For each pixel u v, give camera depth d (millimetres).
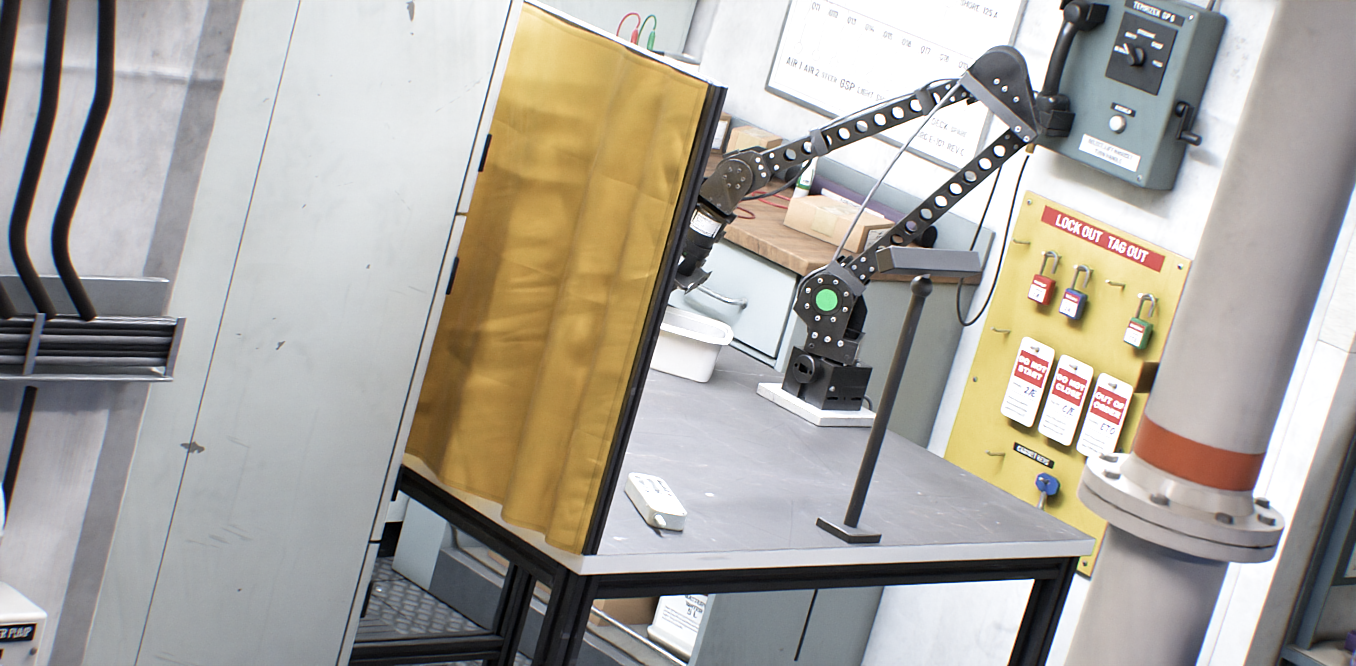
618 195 3480
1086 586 5264
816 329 4398
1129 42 5114
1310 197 2436
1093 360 5247
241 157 3279
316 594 3585
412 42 3385
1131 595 2522
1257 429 2490
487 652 4951
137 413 3241
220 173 3268
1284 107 2428
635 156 3468
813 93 5689
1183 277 5125
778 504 3948
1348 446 5031
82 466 3217
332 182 3378
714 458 4073
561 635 3574
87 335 3101
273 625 3556
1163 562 2509
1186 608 2520
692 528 3749
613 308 3475
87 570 3271
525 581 4950
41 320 3048
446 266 3544
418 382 3580
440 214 3505
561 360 3526
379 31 3347
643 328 3484
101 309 3145
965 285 5409
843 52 5641
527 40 3597
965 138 5446
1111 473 2515
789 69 5730
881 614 5570
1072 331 5277
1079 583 5274
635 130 3463
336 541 3577
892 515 4043
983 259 5408
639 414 4181
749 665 5374
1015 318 5360
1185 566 2509
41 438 3167
